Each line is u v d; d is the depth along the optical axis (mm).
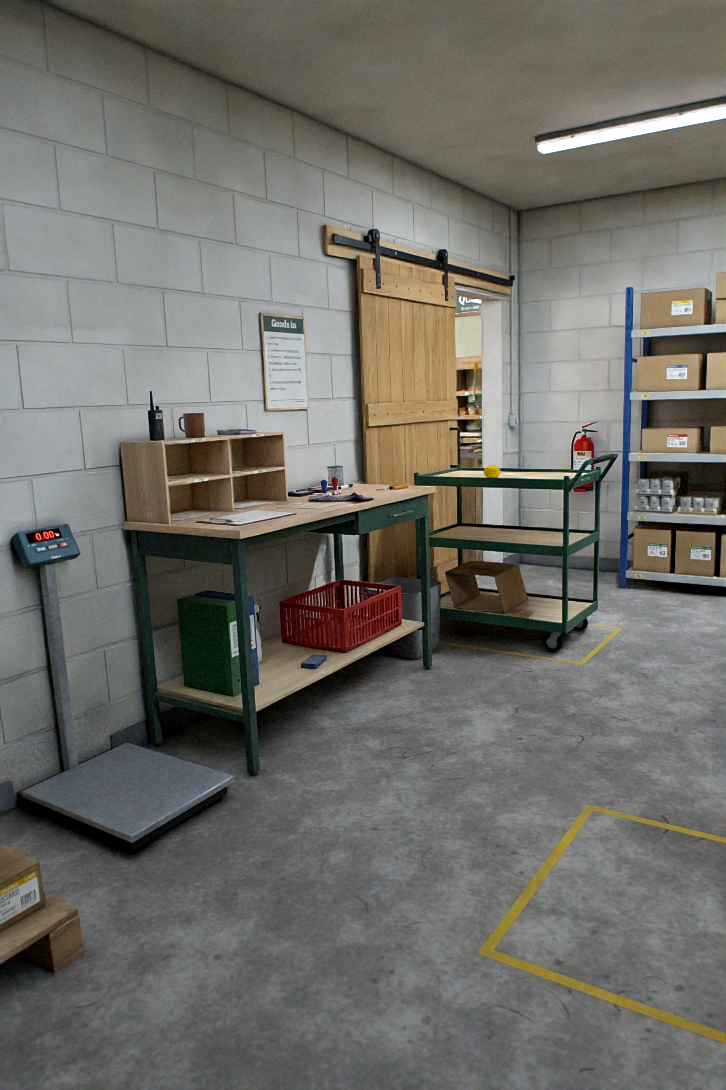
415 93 3532
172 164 3106
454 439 5166
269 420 3717
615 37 3016
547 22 2879
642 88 3544
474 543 4270
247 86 3378
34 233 2635
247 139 3444
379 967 1889
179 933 2039
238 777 2900
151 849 2440
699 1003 1726
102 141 2826
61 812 2551
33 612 2748
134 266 2993
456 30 2924
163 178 3074
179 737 3273
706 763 2857
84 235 2798
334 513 3142
